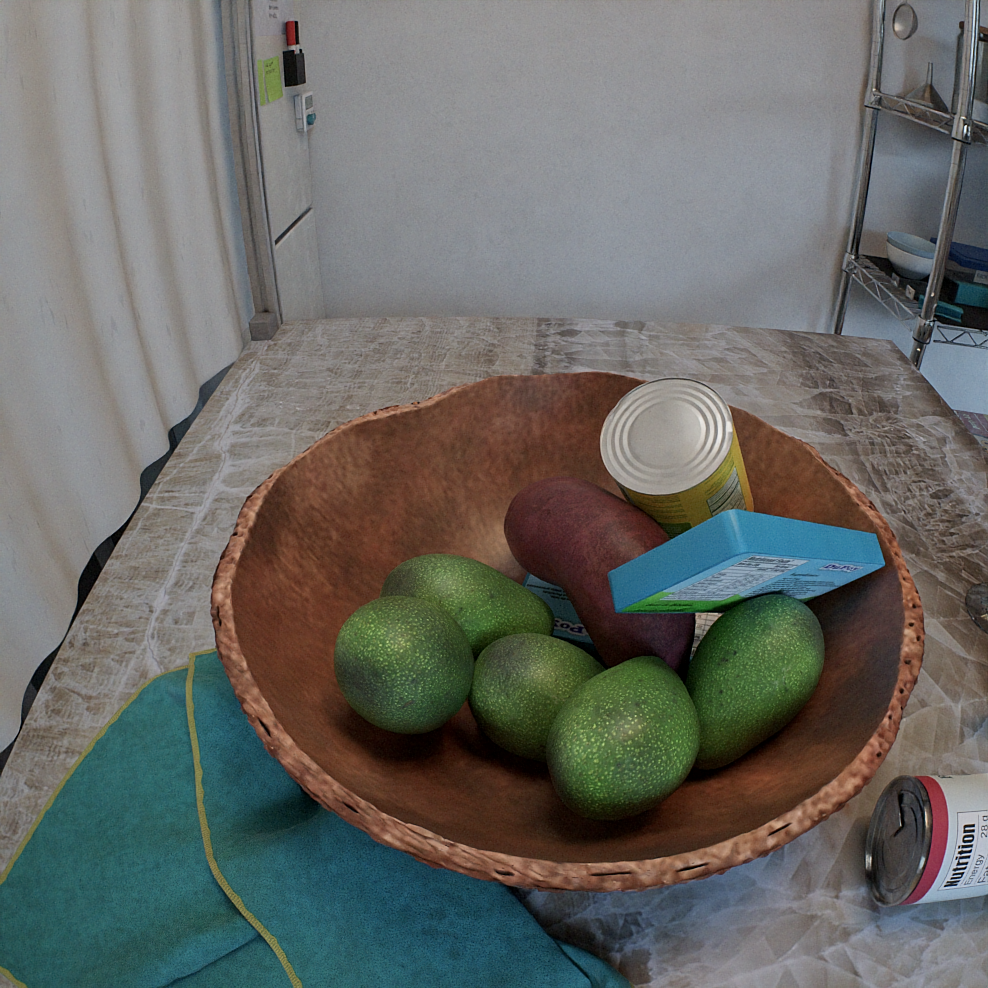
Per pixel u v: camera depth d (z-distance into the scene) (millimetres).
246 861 299
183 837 323
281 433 662
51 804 331
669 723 264
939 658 420
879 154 1138
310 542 411
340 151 1205
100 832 322
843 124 1111
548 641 346
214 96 674
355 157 1213
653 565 296
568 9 1028
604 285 1362
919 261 1088
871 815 331
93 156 454
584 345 806
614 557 351
